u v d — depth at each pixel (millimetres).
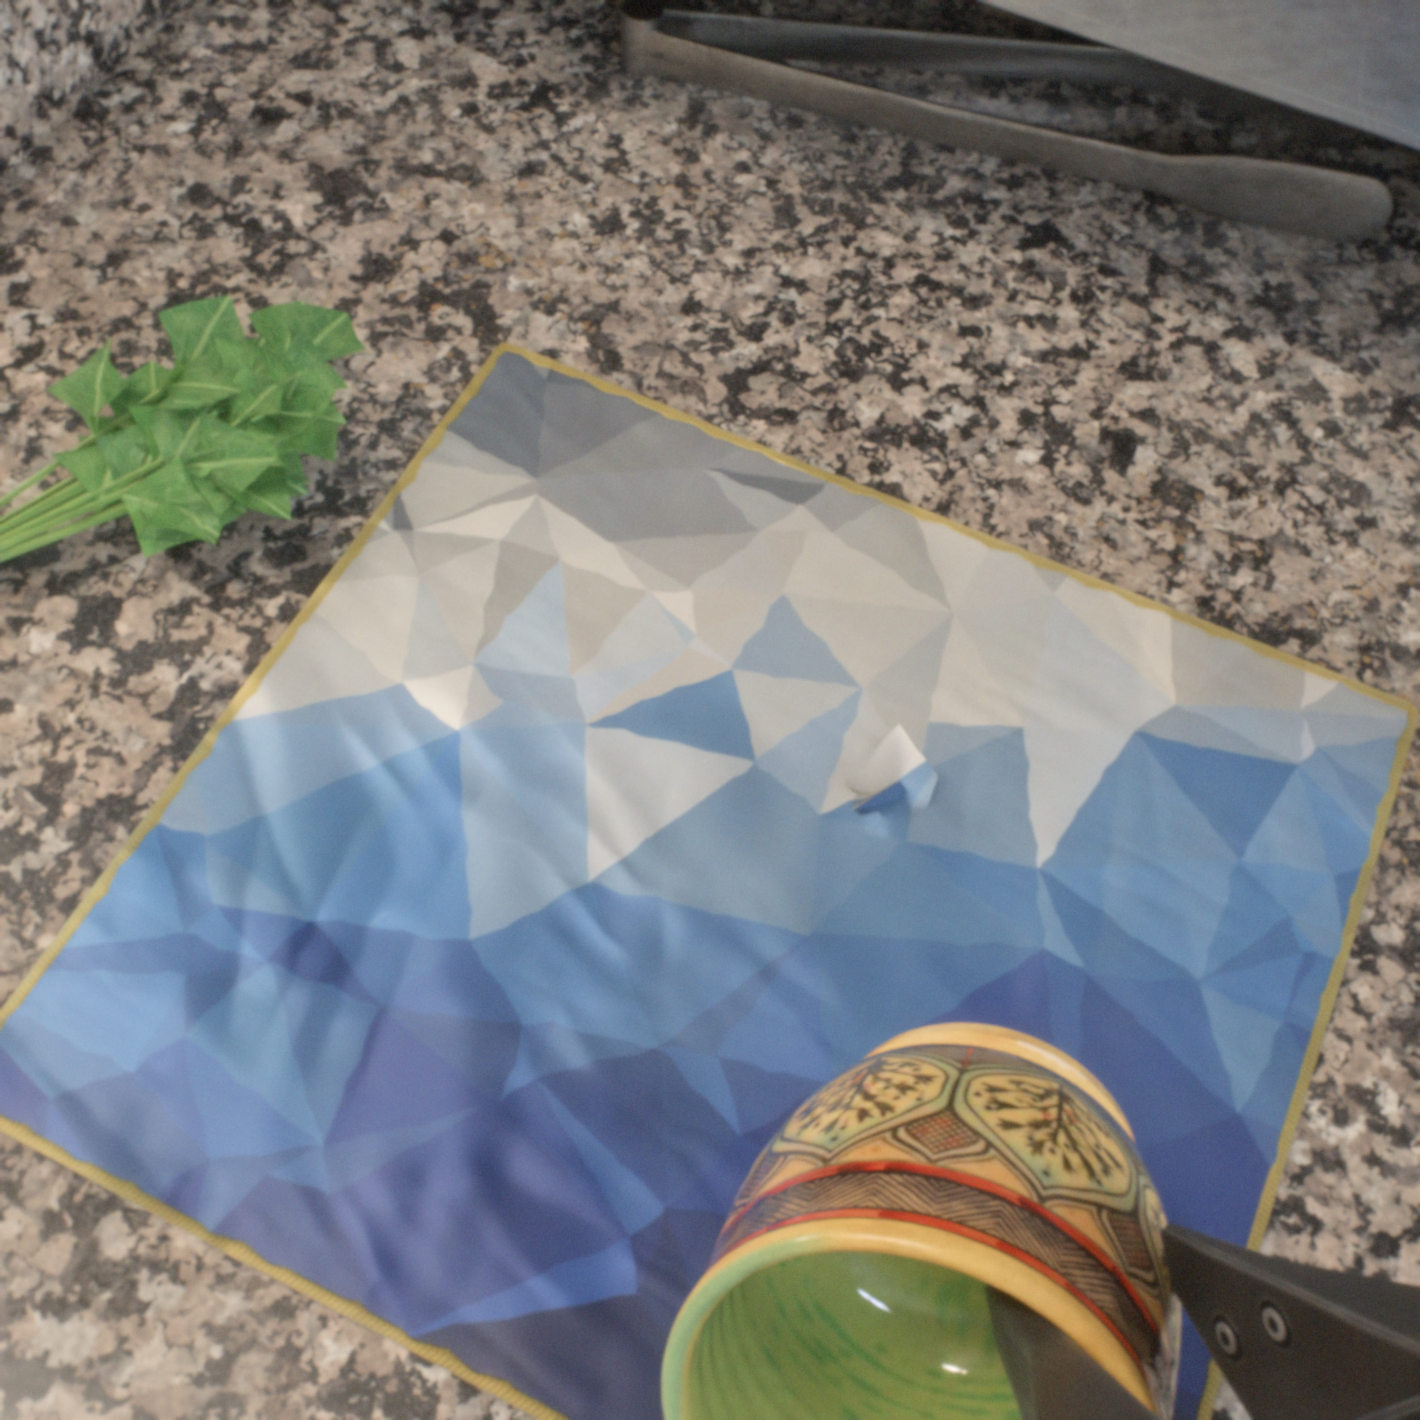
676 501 536
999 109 643
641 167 617
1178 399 570
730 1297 332
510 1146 427
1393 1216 429
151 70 631
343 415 549
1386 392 577
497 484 536
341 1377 397
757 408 559
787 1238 287
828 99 624
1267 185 601
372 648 502
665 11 632
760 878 469
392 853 467
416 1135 427
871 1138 308
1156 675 510
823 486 542
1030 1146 306
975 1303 361
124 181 600
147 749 482
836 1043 445
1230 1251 292
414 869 465
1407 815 490
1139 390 572
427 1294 407
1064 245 606
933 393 566
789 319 581
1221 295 597
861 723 496
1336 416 570
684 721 494
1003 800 485
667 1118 432
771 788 484
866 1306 365
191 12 650
